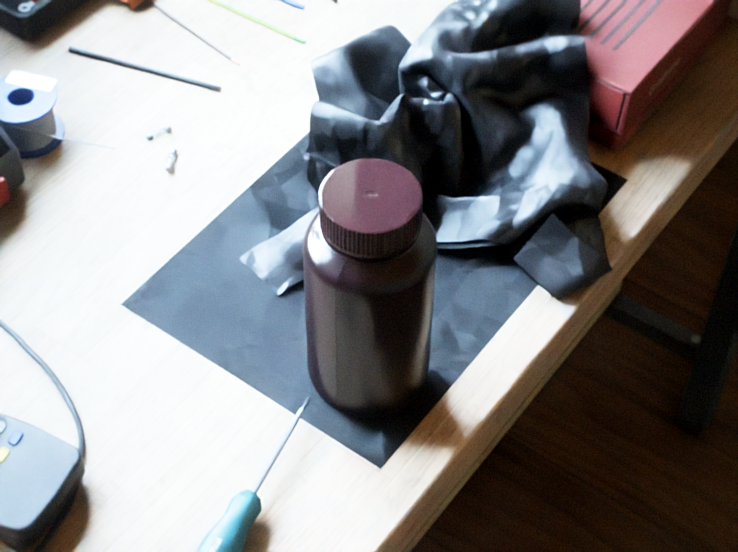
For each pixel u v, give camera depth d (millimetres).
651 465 1885
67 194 981
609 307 1873
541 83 980
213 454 848
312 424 862
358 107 1003
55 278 933
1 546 807
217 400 873
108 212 971
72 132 1019
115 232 959
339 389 835
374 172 765
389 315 777
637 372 1982
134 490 831
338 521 820
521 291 930
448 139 961
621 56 984
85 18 1099
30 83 999
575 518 1833
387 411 849
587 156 964
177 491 831
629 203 981
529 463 1885
